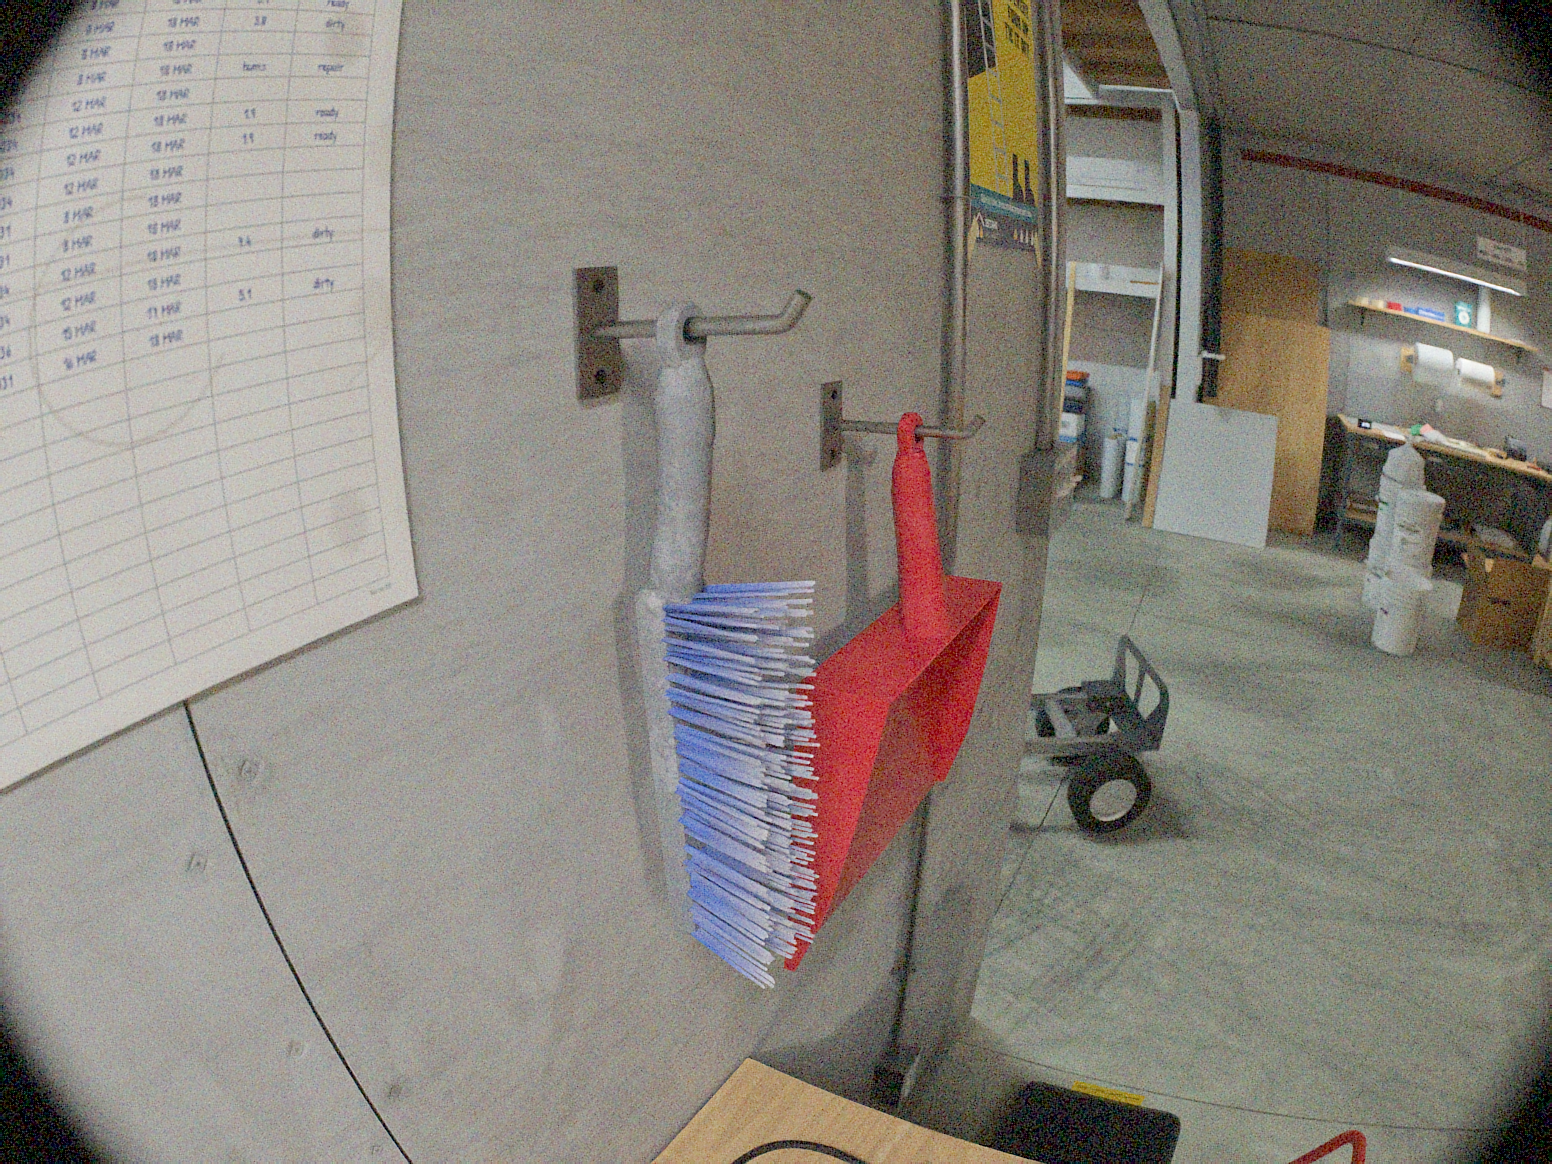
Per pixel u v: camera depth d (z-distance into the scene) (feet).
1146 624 12.364
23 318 0.465
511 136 0.967
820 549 1.976
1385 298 15.531
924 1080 4.731
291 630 0.833
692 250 1.360
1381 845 6.731
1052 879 7.003
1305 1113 4.015
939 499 2.641
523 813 1.242
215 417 0.700
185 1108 0.665
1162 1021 5.221
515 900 1.246
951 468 2.520
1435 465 14.190
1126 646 8.296
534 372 1.115
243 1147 0.740
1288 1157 3.694
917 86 2.013
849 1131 1.869
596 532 1.295
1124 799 7.481
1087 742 7.564
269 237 0.702
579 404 1.207
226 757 0.771
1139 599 13.343
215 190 0.624
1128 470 18.995
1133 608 12.979
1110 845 7.399
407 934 1.043
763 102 1.437
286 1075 0.830
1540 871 5.577
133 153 0.520
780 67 1.457
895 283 2.089
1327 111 12.099
